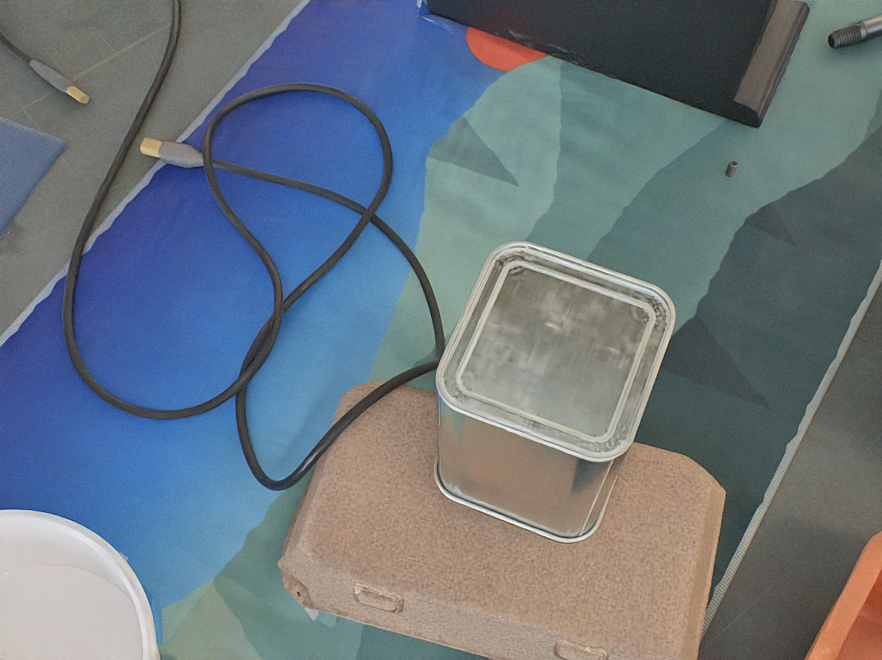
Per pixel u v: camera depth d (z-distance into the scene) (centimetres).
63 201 63.9
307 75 68.0
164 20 70.2
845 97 67.3
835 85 67.8
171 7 70.7
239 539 54.6
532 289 39.7
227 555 54.2
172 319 60.2
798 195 64.0
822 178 64.6
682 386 58.5
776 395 58.3
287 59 68.6
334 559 47.1
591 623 45.8
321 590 48.1
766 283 61.3
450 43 69.2
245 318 60.3
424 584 46.6
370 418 50.0
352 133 66.0
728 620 53.0
